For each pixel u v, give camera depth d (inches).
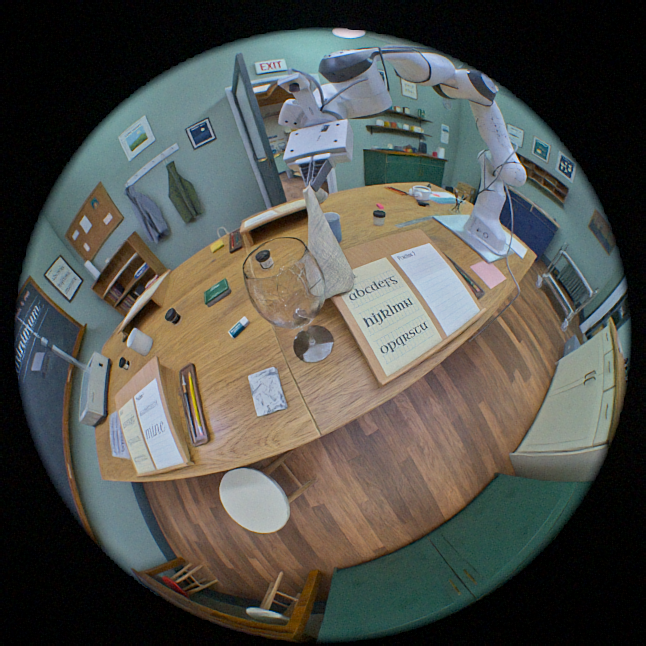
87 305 30.44
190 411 12.19
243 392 12.89
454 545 9.06
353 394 11.74
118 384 15.68
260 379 12.71
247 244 23.56
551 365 26.94
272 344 14.54
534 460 12.26
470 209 23.80
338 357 13.18
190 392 13.21
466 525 12.28
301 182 131.21
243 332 15.61
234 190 56.96
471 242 17.18
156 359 12.23
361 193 28.30
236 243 23.63
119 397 10.95
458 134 43.40
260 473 19.01
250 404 12.36
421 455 30.10
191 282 22.01
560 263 33.25
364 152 59.73
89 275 30.70
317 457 33.95
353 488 29.22
